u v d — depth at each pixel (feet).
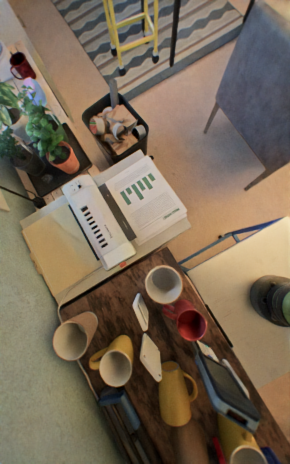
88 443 1.343
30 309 1.537
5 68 2.569
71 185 1.736
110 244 1.614
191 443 1.317
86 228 1.668
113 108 3.078
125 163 1.989
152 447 1.292
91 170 2.374
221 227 4.098
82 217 1.678
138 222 1.848
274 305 1.630
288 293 1.546
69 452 1.182
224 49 4.821
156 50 4.594
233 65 2.804
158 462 1.264
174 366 1.473
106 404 1.416
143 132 2.952
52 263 1.875
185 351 1.584
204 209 4.197
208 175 4.316
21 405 1.078
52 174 2.405
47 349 1.471
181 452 1.289
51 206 1.987
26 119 2.228
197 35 4.948
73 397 1.445
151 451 1.271
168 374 1.382
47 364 1.394
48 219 1.957
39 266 1.891
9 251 1.687
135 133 3.116
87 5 5.469
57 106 2.579
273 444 1.425
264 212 4.065
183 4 5.154
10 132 1.829
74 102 4.983
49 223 1.949
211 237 4.083
